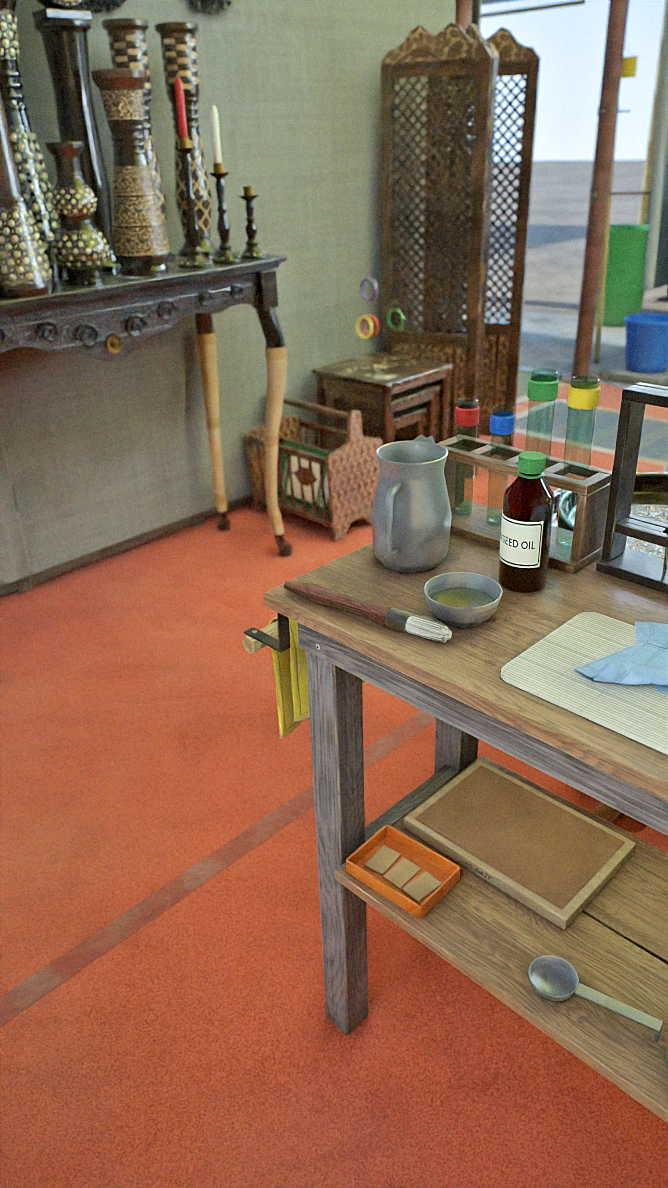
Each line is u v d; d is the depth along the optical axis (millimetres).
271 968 1404
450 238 2992
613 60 3871
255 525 3006
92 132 2111
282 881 1567
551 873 1067
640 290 5664
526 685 789
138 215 2060
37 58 2144
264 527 2988
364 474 2855
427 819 1158
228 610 2472
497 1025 1302
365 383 2911
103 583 2648
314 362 3134
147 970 1408
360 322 3237
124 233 2078
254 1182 1117
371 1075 1239
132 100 1964
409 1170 1124
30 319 1959
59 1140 1172
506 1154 1138
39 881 1585
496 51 2712
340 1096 1213
